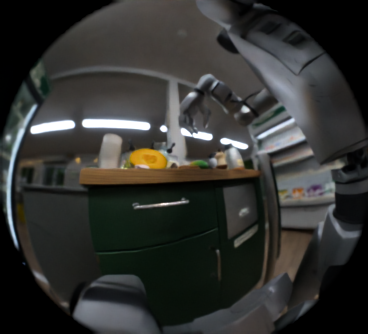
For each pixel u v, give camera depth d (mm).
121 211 186
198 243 241
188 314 139
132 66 756
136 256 169
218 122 2167
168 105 890
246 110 258
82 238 283
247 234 335
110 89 973
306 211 645
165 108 1624
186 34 460
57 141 1463
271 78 67
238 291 241
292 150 1145
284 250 543
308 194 710
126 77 808
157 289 154
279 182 1383
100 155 203
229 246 283
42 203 168
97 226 152
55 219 205
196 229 250
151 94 1272
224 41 135
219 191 320
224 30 94
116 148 225
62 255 163
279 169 1388
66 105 812
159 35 446
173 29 394
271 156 1528
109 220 168
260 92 207
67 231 235
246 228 350
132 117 1690
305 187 941
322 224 75
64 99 692
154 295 142
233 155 551
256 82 1030
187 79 1090
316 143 51
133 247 173
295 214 770
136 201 206
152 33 406
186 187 271
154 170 226
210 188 306
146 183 212
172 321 107
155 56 700
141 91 1177
